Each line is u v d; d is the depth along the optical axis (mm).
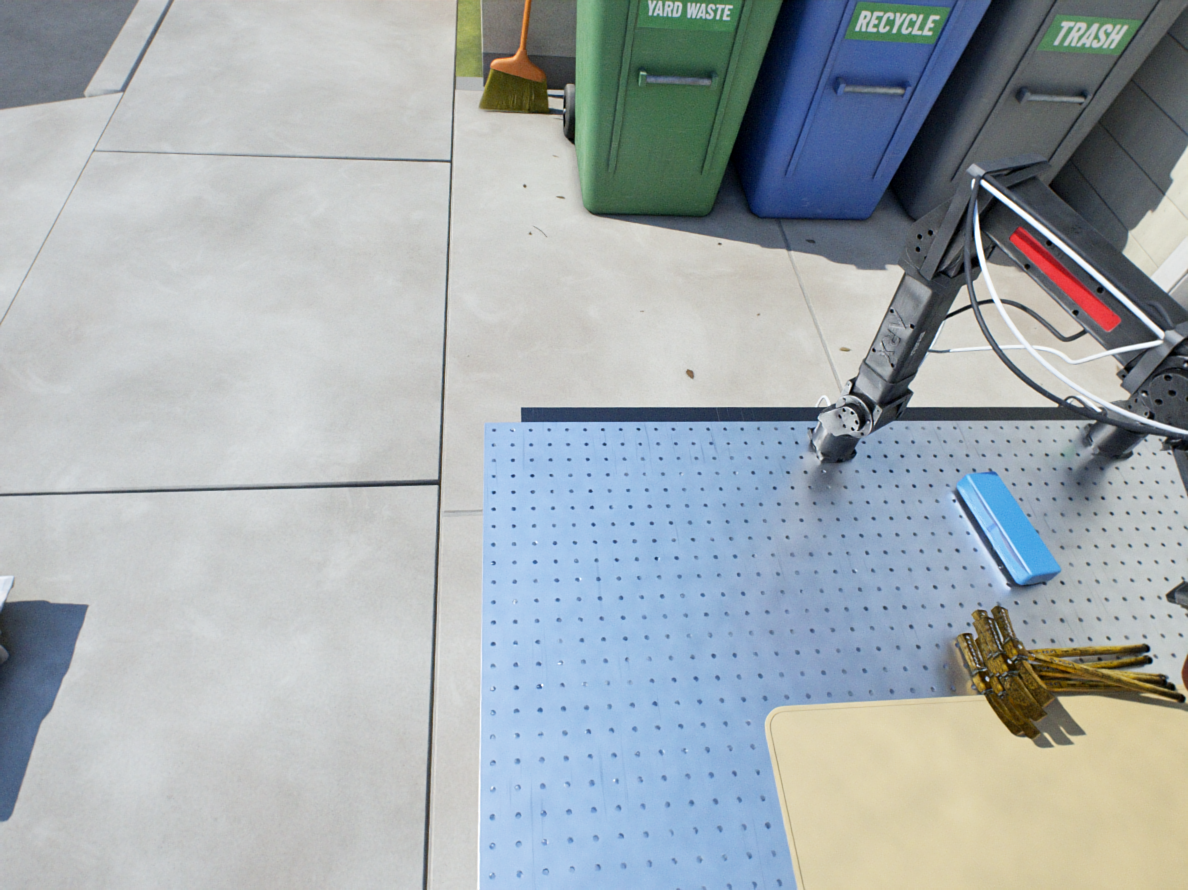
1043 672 821
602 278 2570
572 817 740
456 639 1753
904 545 971
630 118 2455
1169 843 779
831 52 2321
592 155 2568
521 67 3024
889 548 966
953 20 2273
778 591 913
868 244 2837
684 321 2481
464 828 1518
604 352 2360
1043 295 2756
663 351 2388
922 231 751
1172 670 902
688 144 2557
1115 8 2296
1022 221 678
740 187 2980
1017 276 2810
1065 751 827
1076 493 1052
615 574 905
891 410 947
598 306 2484
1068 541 1001
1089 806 794
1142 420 590
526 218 2726
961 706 846
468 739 1622
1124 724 853
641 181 2666
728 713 817
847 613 904
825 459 1036
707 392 2301
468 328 2364
